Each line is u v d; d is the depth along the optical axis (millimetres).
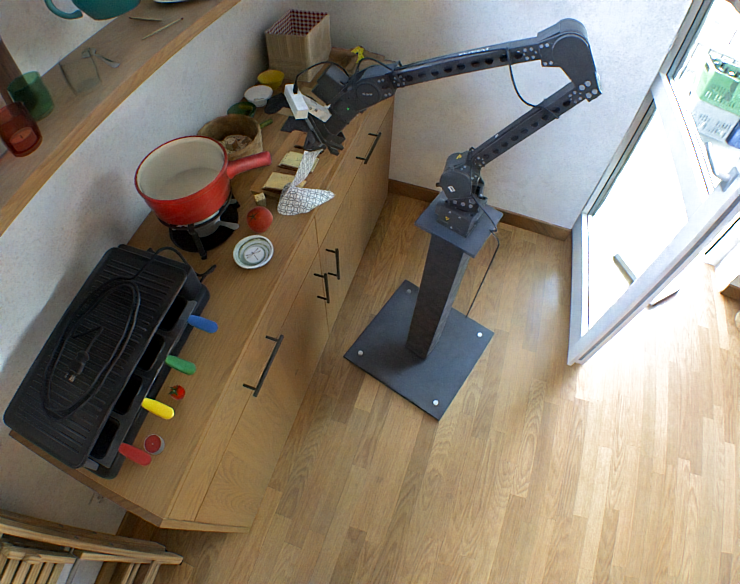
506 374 1718
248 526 1313
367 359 1746
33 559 718
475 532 1401
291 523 1425
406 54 1566
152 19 738
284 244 1037
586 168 1697
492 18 1328
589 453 1534
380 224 2126
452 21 1389
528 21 1289
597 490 1456
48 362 736
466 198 974
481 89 1584
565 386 1684
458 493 1477
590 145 1599
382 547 1382
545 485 1479
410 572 1334
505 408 1644
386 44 1556
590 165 1677
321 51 1396
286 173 1122
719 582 1213
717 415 1580
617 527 1376
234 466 1033
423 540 1392
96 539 983
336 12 1498
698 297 1906
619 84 1340
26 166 517
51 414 692
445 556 1361
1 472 781
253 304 951
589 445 1551
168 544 1366
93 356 753
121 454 743
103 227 963
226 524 1083
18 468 833
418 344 1677
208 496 907
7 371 767
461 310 1876
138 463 709
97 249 964
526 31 1322
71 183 824
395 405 1658
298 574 1331
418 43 1509
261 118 1300
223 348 895
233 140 1164
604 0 1124
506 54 686
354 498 1474
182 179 989
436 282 1293
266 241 1018
